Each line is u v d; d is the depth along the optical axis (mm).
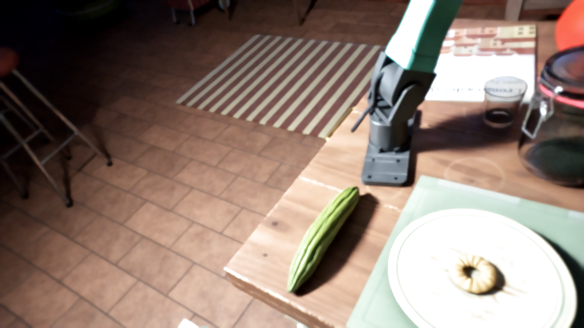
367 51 2469
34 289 1631
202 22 3316
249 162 1938
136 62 2993
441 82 810
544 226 538
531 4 1126
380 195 633
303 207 645
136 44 3234
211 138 2139
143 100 2573
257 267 580
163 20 3503
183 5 3203
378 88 640
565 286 462
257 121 2164
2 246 1846
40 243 1810
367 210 616
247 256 597
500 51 846
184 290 1487
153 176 1999
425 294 491
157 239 1693
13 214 1989
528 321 447
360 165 689
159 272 1568
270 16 3147
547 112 527
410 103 614
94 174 2102
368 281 528
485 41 884
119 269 1618
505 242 518
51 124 2555
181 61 2874
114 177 2052
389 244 560
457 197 596
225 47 2904
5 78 3166
